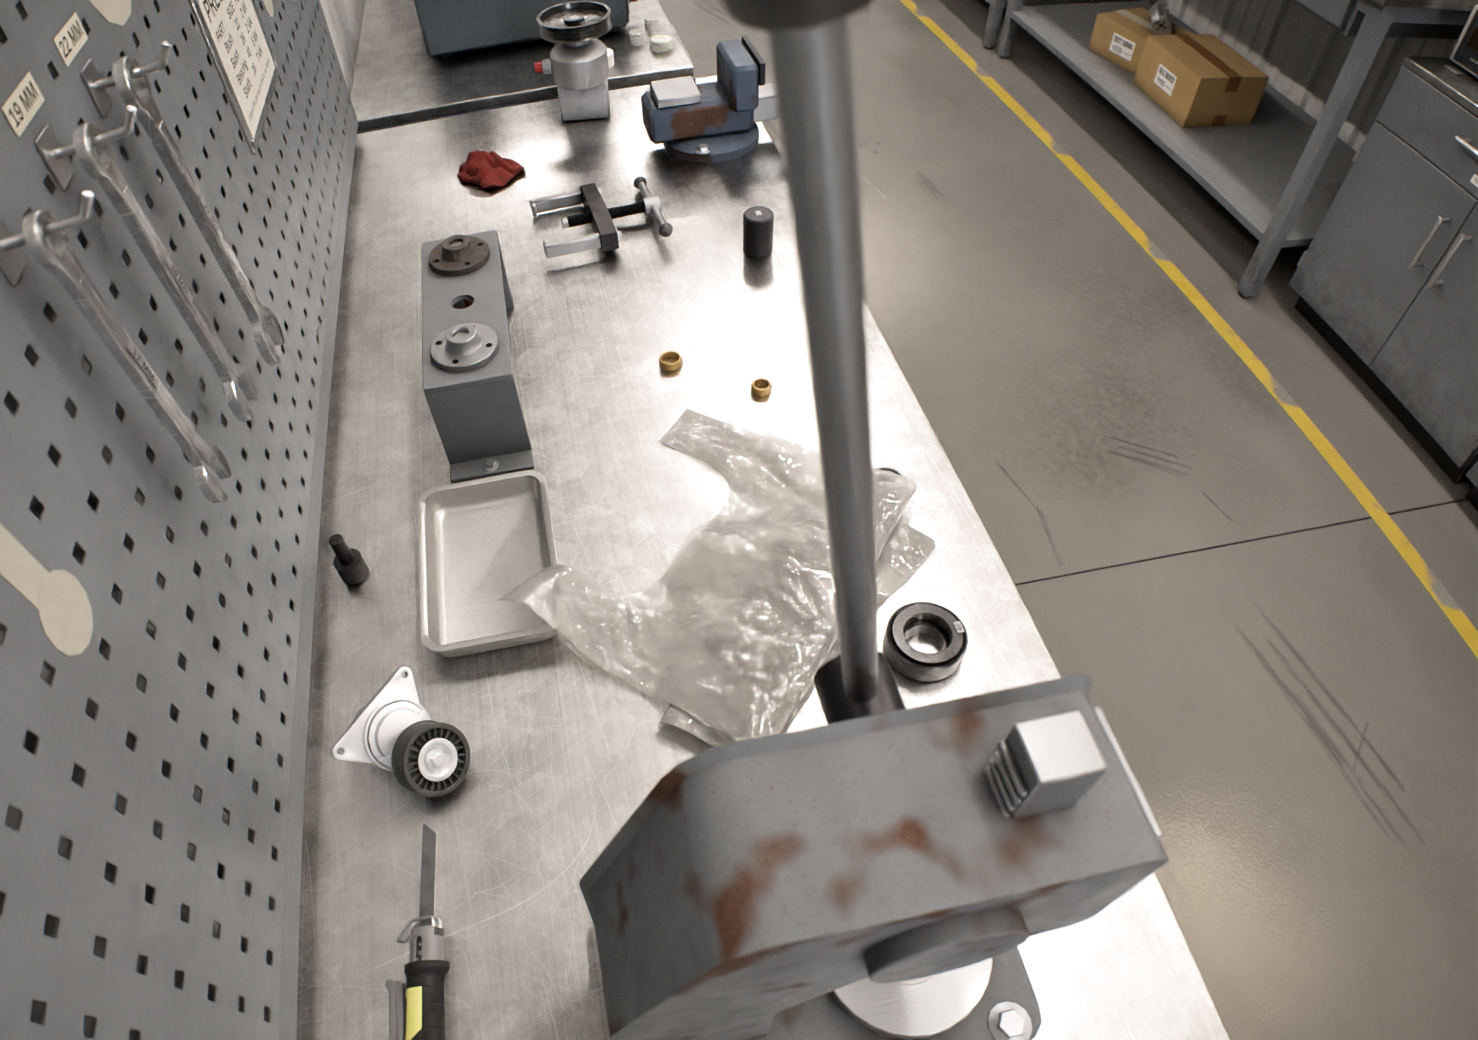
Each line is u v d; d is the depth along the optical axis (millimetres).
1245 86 2468
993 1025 538
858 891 315
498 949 635
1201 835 1516
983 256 2542
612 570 828
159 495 541
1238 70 2469
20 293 417
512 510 876
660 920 367
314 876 677
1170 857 1499
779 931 309
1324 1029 1309
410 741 671
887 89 3211
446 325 889
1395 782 1533
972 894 311
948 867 317
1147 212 2642
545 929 642
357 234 1211
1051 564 1882
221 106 751
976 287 2456
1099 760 300
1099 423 2116
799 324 1018
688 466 898
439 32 1504
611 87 1461
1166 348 2262
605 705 746
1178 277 2438
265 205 843
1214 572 1838
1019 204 2697
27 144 435
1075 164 2826
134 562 497
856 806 334
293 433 827
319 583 846
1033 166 2830
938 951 323
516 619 799
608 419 947
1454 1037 1272
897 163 2880
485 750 730
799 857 324
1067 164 2828
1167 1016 571
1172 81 2570
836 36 156
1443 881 1419
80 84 498
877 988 545
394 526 881
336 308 1065
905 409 924
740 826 334
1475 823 1470
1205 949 1404
